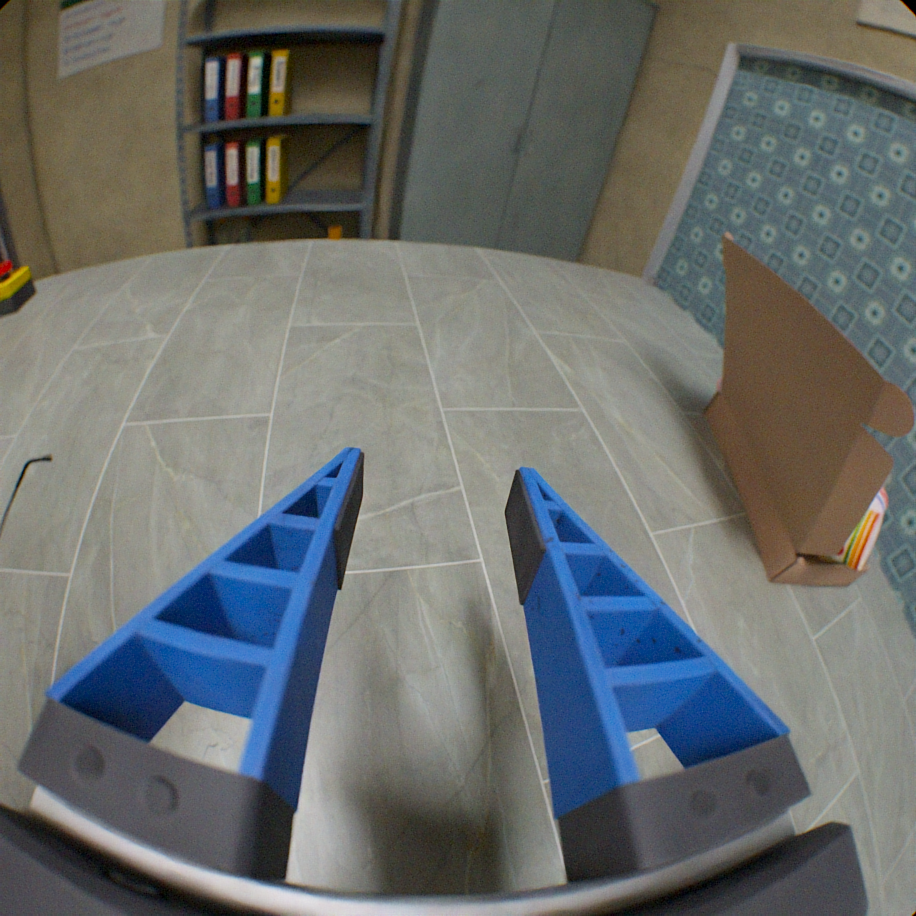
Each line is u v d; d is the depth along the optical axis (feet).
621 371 1.465
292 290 1.462
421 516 0.881
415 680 0.647
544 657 0.226
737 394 1.134
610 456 1.123
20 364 0.940
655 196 4.201
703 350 1.840
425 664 0.670
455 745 0.579
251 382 1.068
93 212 4.134
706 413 1.379
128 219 4.549
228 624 0.209
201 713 0.517
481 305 1.602
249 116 3.499
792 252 1.348
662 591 0.848
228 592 0.193
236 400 1.011
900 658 0.747
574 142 4.365
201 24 2.582
